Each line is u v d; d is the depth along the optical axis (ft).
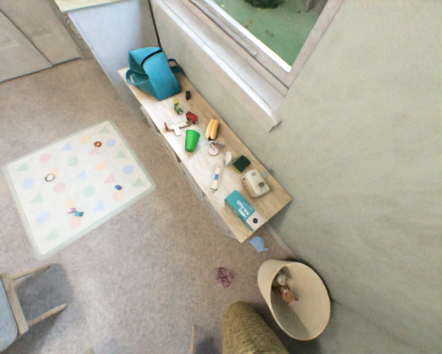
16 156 4.179
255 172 2.140
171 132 2.575
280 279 3.258
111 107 5.085
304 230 2.647
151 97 2.813
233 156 2.520
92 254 3.519
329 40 1.026
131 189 4.126
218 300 3.430
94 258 3.495
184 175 4.222
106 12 2.458
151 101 2.778
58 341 2.946
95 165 4.274
